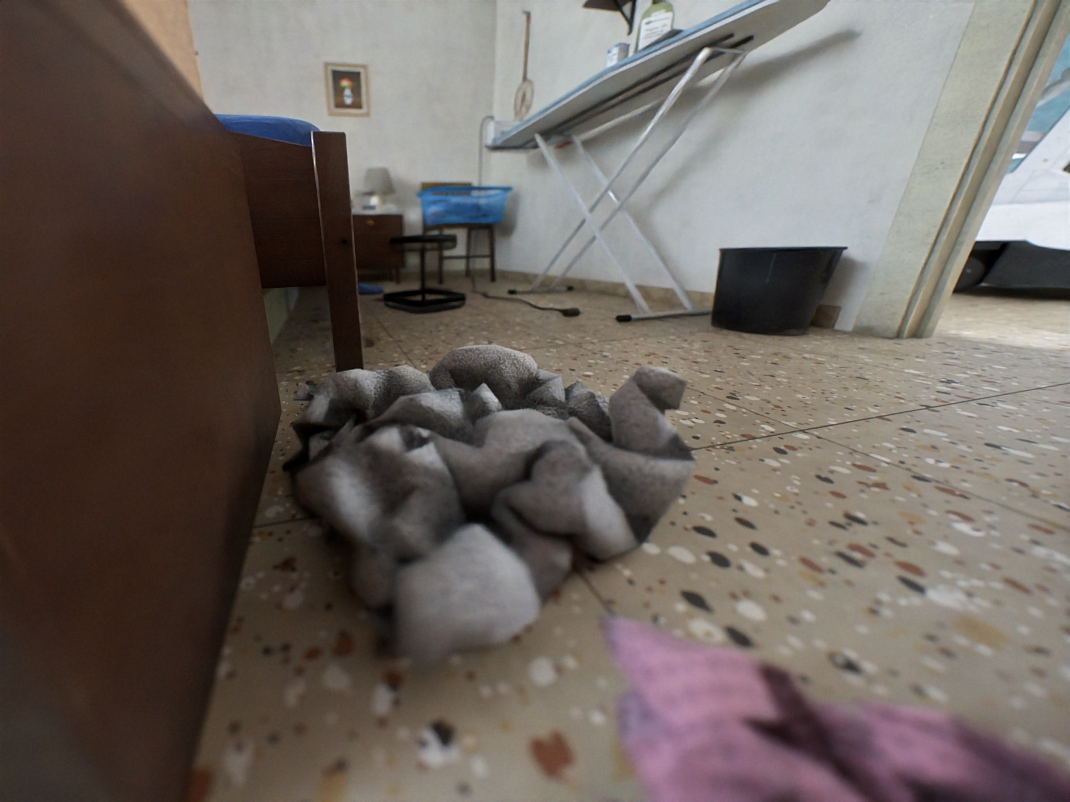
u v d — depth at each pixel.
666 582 0.237
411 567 0.174
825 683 0.181
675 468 0.257
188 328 0.203
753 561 0.251
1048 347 0.674
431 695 0.182
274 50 1.984
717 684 0.135
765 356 0.675
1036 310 0.975
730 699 0.134
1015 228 1.114
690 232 1.165
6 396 0.087
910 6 0.702
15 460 0.088
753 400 0.496
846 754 0.135
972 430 0.405
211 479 0.214
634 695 0.145
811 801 0.116
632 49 1.300
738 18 0.735
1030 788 0.127
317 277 0.523
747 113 0.981
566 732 0.166
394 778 0.154
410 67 2.149
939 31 0.673
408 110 2.216
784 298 0.780
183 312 0.199
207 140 0.280
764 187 0.961
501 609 0.173
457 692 0.183
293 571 0.255
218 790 0.152
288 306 1.327
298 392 0.358
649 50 0.876
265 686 0.188
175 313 0.188
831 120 0.825
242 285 0.346
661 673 0.137
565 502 0.210
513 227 2.225
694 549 0.262
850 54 0.785
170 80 0.216
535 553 0.207
